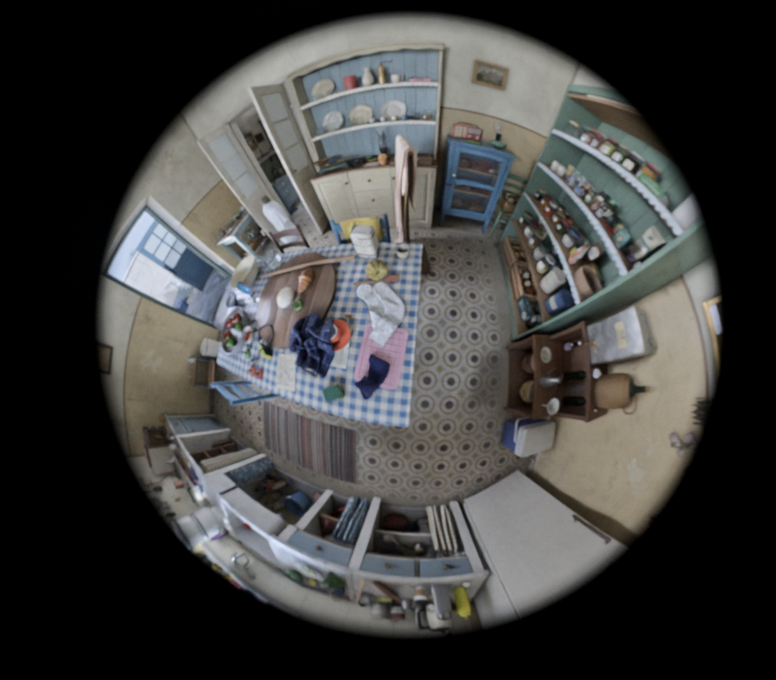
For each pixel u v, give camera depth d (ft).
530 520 1.190
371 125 2.414
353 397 1.944
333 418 4.033
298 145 2.639
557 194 2.605
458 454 3.647
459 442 3.769
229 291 5.693
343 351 2.124
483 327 4.754
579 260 2.246
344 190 4.202
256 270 2.464
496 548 0.913
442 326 4.794
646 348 0.704
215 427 2.895
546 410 2.595
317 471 3.397
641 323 0.822
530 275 4.740
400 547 1.685
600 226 1.147
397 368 2.042
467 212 5.112
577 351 2.686
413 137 3.131
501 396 4.112
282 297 2.138
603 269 1.821
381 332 2.140
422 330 4.773
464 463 3.535
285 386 1.964
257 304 2.419
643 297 0.908
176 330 2.237
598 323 1.666
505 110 1.534
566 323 2.677
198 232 2.500
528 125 1.704
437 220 6.200
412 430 3.939
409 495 3.222
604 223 1.176
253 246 5.318
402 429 3.953
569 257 2.174
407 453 3.719
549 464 2.462
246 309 2.403
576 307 2.010
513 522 1.378
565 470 1.842
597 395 1.477
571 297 2.567
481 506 2.345
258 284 2.573
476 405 4.084
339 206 4.865
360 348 2.126
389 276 2.410
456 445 3.745
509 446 3.184
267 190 4.267
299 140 2.505
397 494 3.238
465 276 5.293
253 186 3.436
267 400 4.100
